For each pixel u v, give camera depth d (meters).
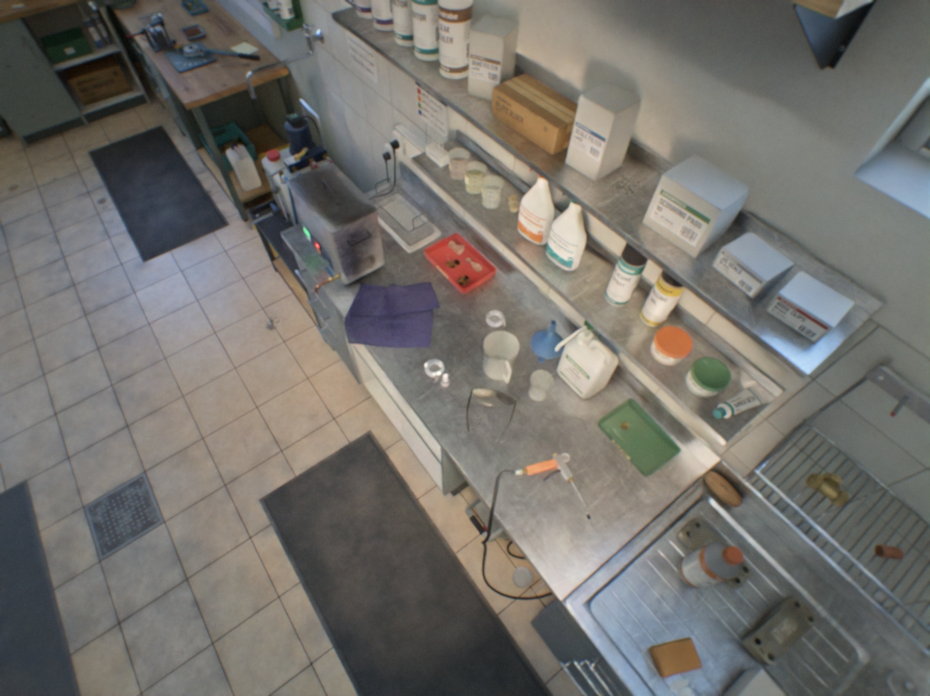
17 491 2.346
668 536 1.380
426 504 2.303
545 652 1.968
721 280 0.924
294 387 2.656
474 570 2.142
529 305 1.834
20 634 2.009
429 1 1.260
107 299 3.012
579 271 1.366
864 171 0.808
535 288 1.778
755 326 0.865
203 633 2.015
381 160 2.383
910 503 1.006
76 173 3.708
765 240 0.974
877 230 0.820
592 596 1.294
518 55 1.302
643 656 1.220
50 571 2.149
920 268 0.795
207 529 2.247
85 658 1.965
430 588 2.101
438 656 1.961
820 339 0.830
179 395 2.636
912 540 1.043
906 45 0.675
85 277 3.116
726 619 1.264
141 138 3.942
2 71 3.493
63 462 2.430
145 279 3.100
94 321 2.919
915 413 0.896
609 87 1.007
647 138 1.105
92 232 3.345
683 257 0.958
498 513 1.415
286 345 2.810
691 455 1.505
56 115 3.866
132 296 3.023
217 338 2.841
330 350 2.787
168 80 2.762
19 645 1.987
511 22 1.171
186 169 3.707
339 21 1.547
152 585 2.117
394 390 2.109
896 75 0.701
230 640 2.001
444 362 1.700
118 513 2.290
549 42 1.195
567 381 1.631
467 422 1.545
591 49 1.108
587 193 1.065
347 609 2.058
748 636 1.219
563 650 1.679
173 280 3.092
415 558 2.168
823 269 0.908
